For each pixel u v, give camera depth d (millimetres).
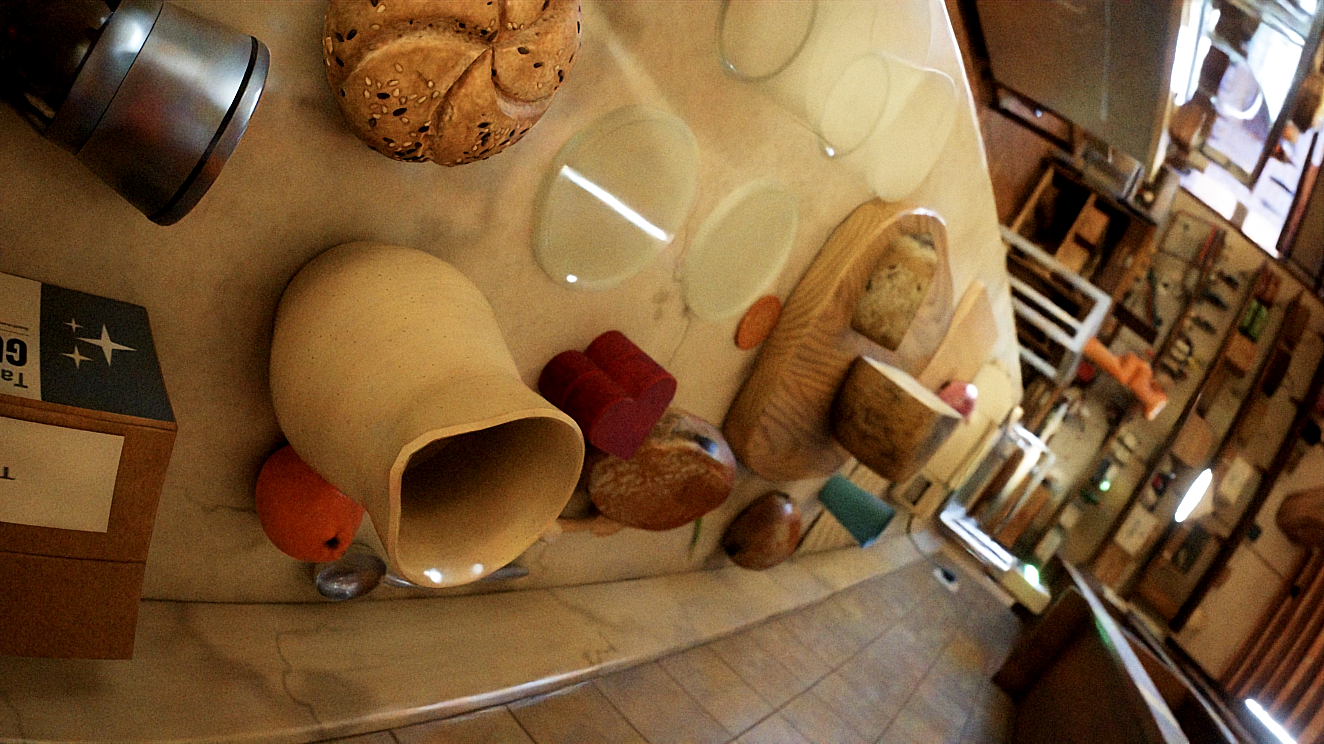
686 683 613
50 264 165
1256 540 3404
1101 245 4116
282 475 280
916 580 1647
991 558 1376
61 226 163
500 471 275
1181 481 3900
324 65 215
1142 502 3935
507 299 363
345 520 296
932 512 1419
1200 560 3730
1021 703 1130
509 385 229
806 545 1110
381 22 183
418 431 193
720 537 825
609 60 312
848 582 1201
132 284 201
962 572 2223
